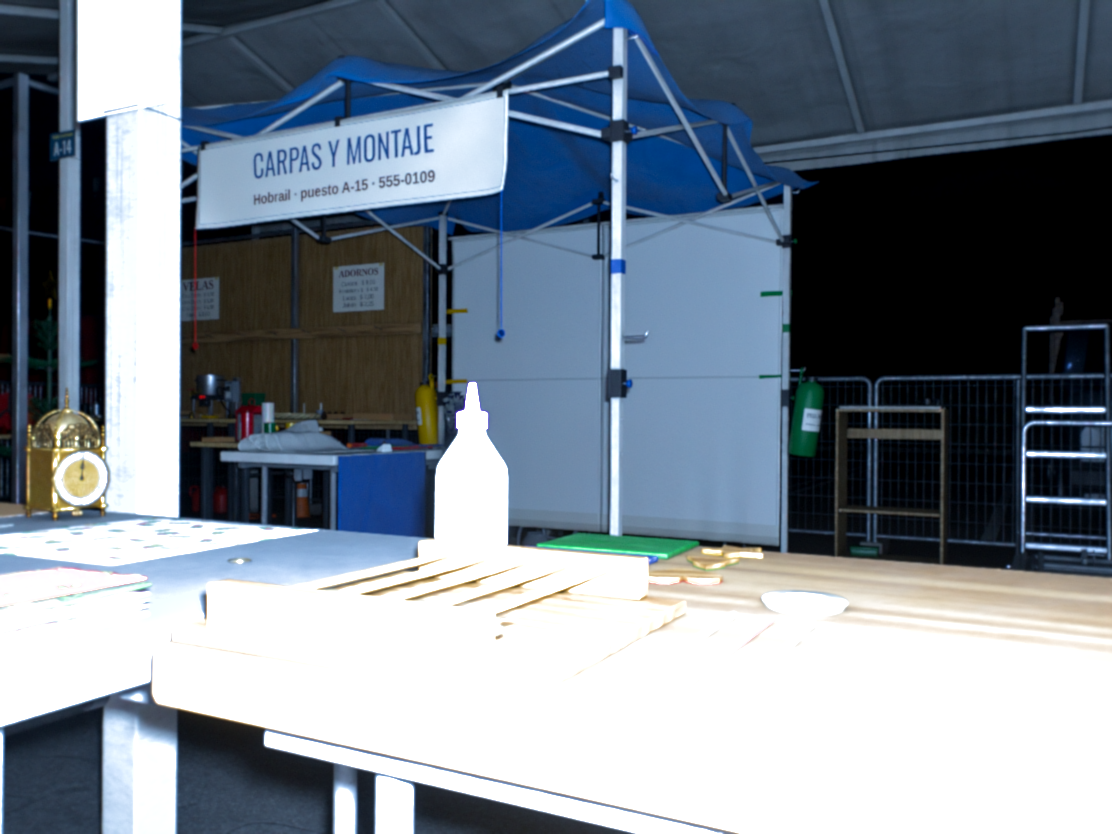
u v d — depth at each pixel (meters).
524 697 0.465
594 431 4.854
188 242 6.669
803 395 4.243
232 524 1.192
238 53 6.084
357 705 0.501
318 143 3.047
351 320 6.011
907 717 0.443
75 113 3.478
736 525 4.504
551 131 4.287
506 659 0.509
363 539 1.065
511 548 0.726
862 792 0.379
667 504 4.666
